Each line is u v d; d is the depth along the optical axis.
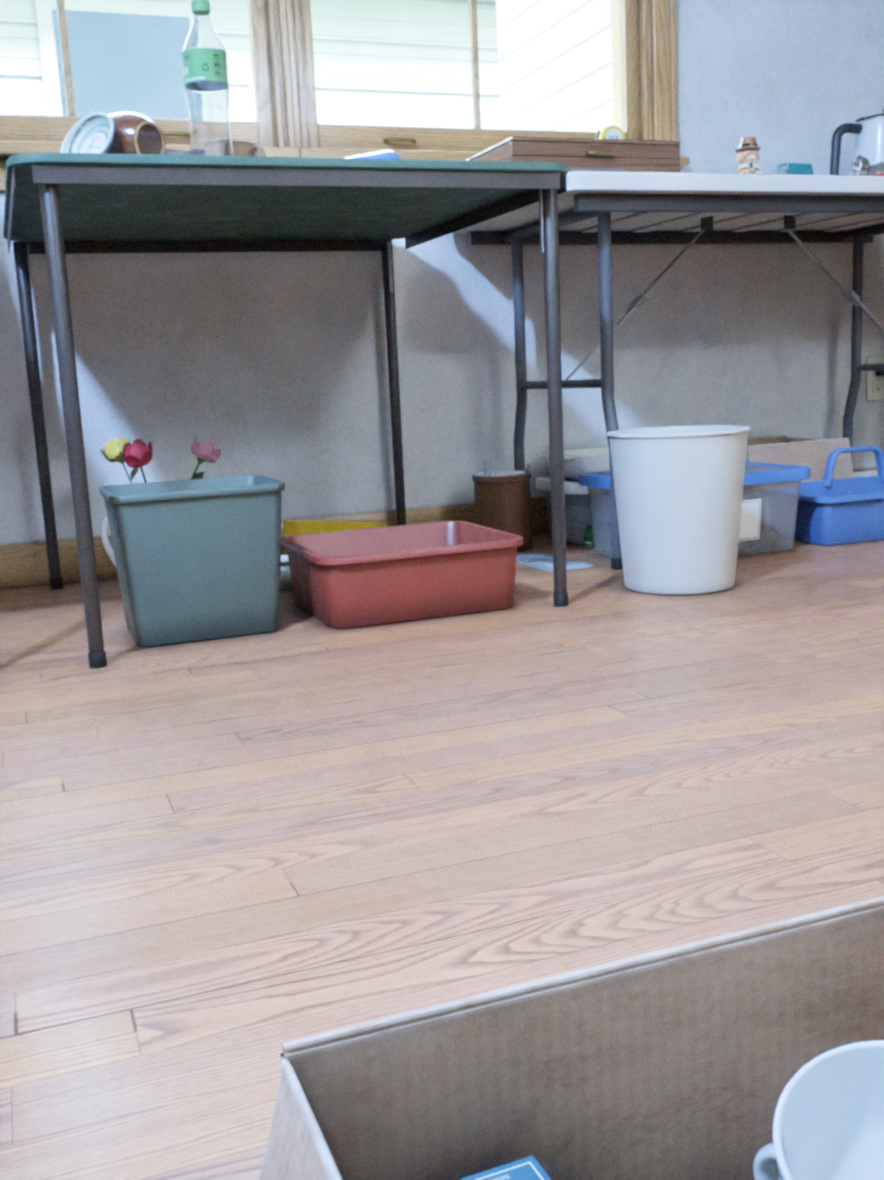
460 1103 0.464
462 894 0.892
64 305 1.588
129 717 1.419
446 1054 0.458
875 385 3.120
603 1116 0.490
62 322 1.590
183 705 1.461
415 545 2.186
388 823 1.041
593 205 2.119
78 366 2.408
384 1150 0.454
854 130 2.801
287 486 2.602
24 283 2.265
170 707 1.454
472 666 1.586
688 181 2.142
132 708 1.458
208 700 1.478
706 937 0.807
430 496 2.727
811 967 0.518
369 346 2.619
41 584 2.438
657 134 2.775
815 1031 0.525
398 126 2.597
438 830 1.019
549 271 1.858
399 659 1.645
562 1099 0.481
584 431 2.842
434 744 1.258
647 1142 0.500
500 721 1.330
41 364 2.382
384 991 0.756
